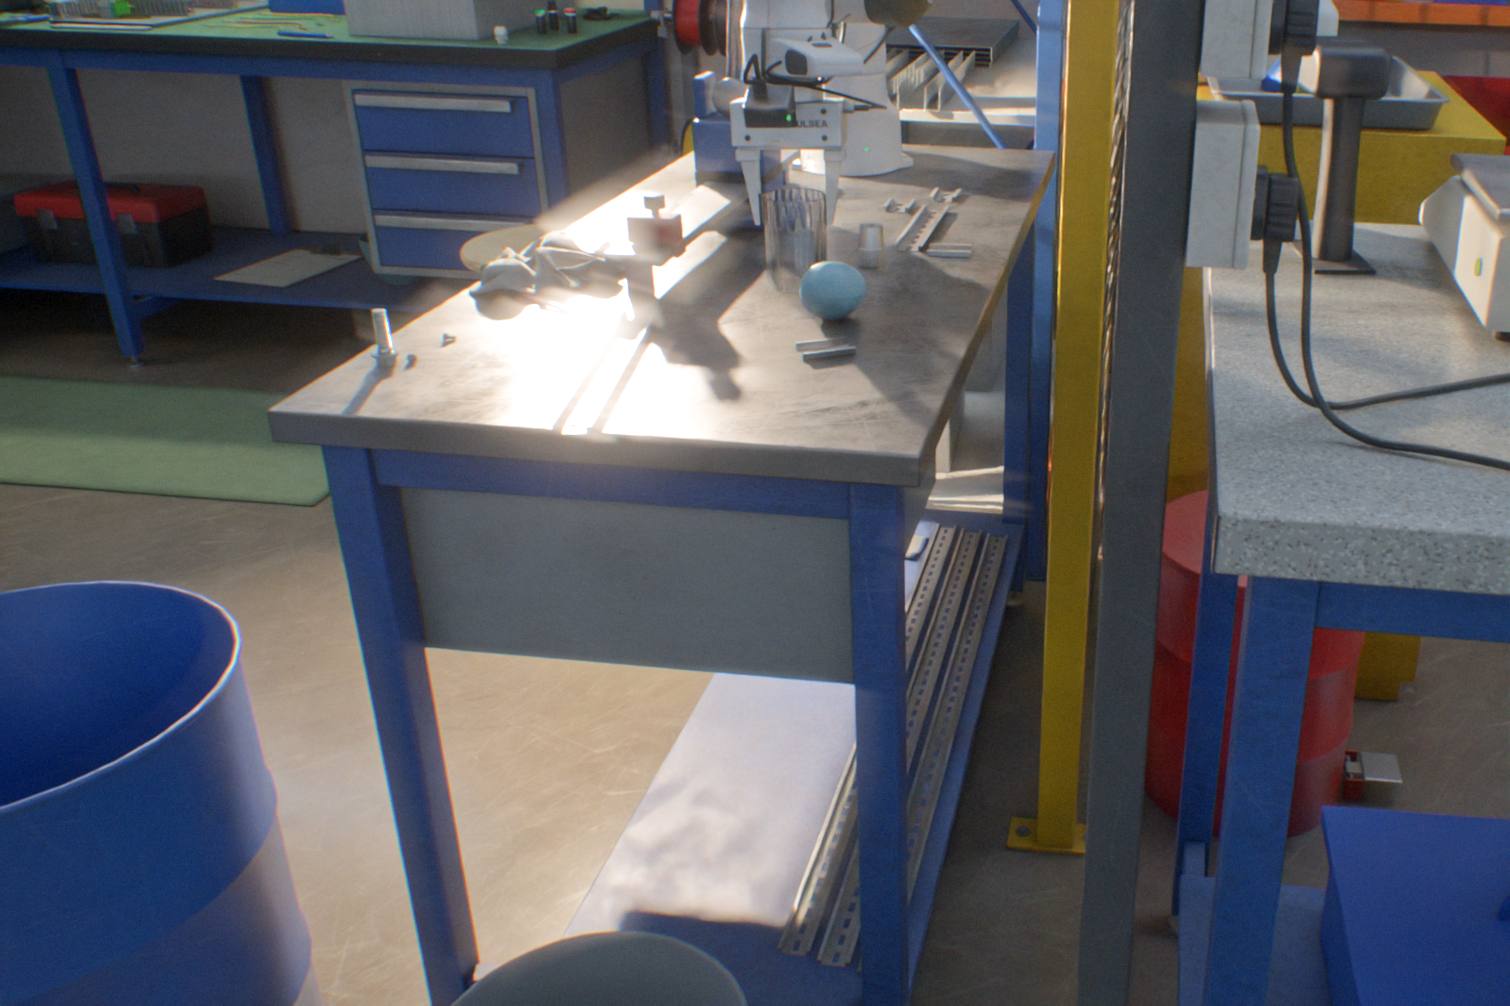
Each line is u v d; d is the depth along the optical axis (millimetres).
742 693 1895
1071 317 1552
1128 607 938
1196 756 1608
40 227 3639
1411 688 2236
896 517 1146
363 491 1197
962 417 2903
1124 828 1014
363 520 1209
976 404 3005
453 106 3032
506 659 2260
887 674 1207
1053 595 1700
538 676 2216
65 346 3565
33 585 2448
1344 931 1295
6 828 1070
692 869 1571
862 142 1976
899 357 1294
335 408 1153
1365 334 1074
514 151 3092
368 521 1209
